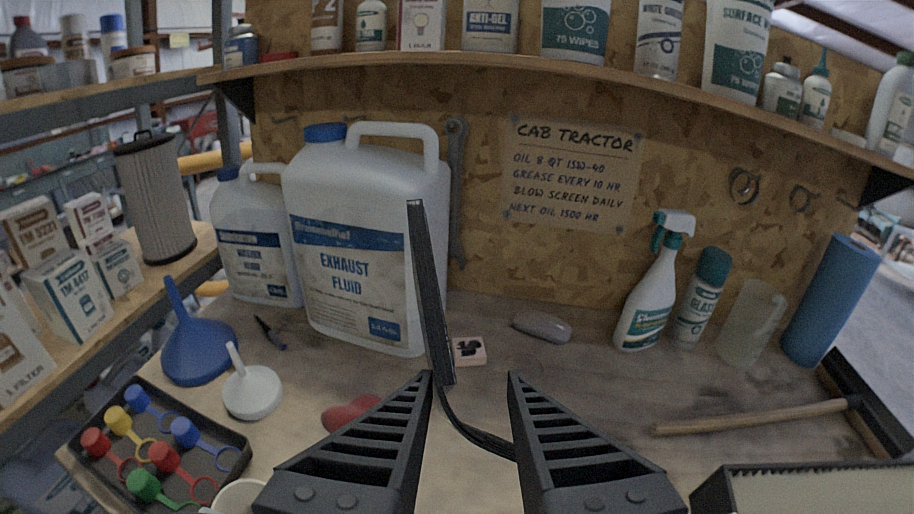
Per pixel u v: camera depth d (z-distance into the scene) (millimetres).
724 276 502
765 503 237
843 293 416
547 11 393
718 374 519
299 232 498
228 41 496
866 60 3767
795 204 496
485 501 353
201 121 3843
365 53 430
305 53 576
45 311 331
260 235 568
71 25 397
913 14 2021
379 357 564
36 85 310
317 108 626
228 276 623
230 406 410
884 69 3696
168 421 372
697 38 428
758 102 441
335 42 502
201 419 376
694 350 581
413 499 76
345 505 54
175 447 340
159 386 424
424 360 566
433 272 128
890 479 205
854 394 361
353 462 69
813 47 359
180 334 456
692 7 405
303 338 584
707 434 410
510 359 576
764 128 458
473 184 638
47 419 274
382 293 502
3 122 206
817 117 363
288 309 650
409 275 482
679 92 368
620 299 681
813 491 225
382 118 613
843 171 431
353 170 444
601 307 699
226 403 414
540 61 394
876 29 2758
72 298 352
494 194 638
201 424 382
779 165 476
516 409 104
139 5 563
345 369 533
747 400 454
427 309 122
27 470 277
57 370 308
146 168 516
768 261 563
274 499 52
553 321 628
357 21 480
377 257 475
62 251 373
